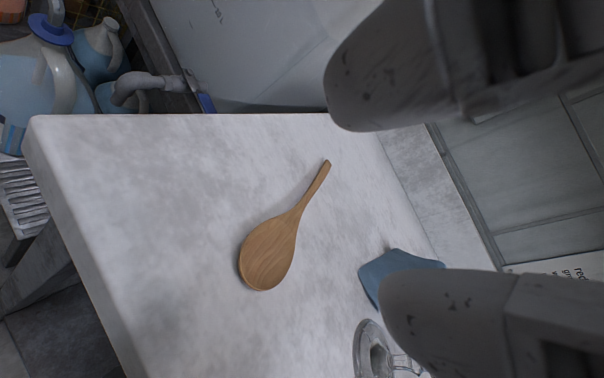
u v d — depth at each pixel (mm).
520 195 536
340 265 300
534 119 498
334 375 228
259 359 181
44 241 256
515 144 521
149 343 137
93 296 149
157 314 145
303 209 262
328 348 235
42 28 408
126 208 154
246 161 247
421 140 584
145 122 184
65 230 148
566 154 487
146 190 166
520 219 545
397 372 305
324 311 250
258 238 214
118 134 166
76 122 151
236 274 193
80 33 800
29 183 538
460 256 598
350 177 417
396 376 301
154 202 167
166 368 139
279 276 209
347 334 263
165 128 194
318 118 410
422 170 597
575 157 482
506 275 51
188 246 173
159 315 146
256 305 195
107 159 156
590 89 453
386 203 498
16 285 385
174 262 163
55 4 390
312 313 237
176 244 168
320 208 314
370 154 538
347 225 349
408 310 57
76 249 146
